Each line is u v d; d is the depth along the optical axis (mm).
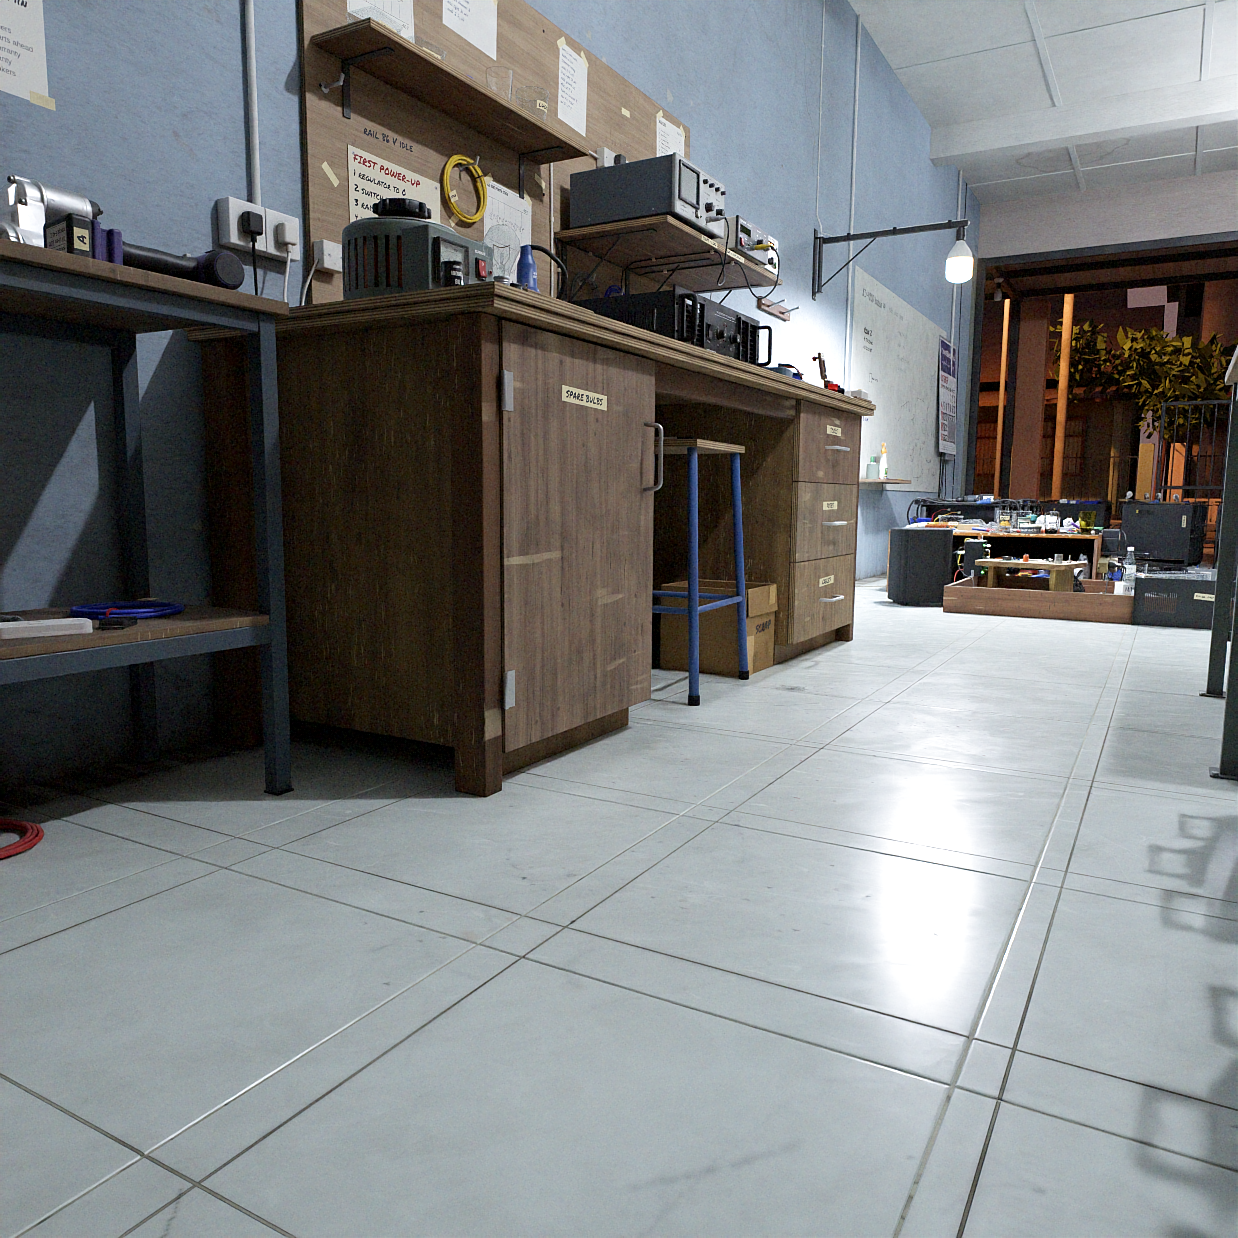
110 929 1125
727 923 1155
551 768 1807
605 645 1928
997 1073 857
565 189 2928
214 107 1894
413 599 1722
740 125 4042
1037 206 8379
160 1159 737
